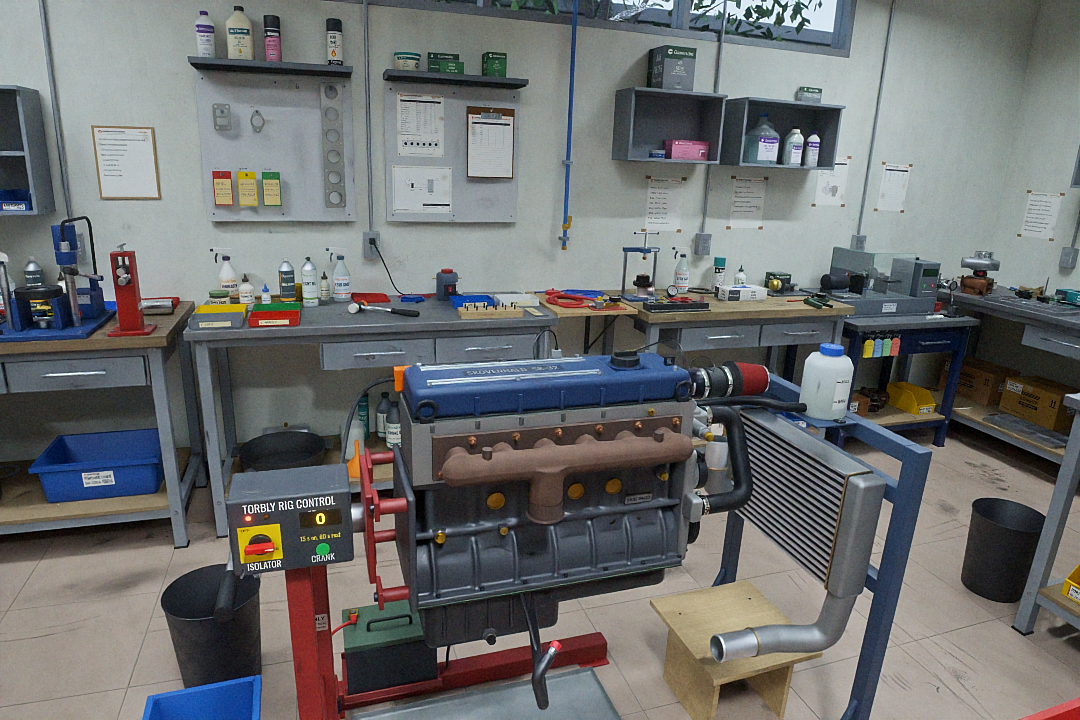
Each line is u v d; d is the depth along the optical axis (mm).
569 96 3238
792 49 3579
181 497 2643
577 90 3281
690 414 1472
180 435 3152
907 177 4060
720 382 1811
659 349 3849
